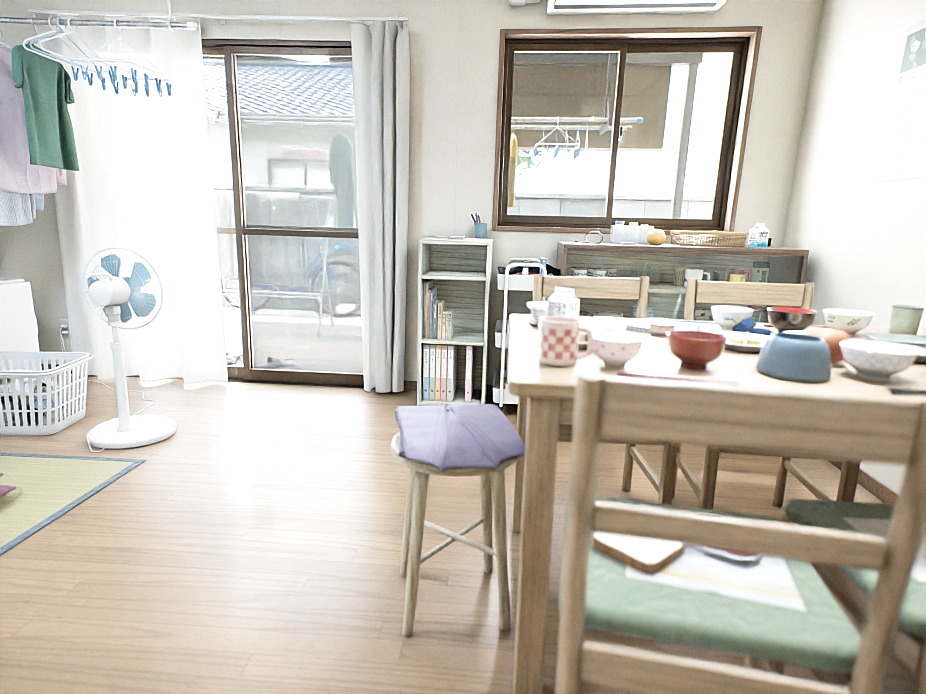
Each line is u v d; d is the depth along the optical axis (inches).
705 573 37.89
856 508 47.73
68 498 81.82
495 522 56.13
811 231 111.73
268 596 62.09
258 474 90.66
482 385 122.31
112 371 136.86
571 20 117.00
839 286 101.60
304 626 57.74
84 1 123.99
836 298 102.31
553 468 44.83
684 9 112.87
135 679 51.15
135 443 99.66
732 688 32.21
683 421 28.55
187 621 58.21
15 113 112.36
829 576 43.35
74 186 131.40
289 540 72.64
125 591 62.61
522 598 47.42
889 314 88.42
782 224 121.85
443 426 58.18
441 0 118.17
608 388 28.95
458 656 54.32
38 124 108.98
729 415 28.06
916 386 44.01
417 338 133.42
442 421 59.58
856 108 99.78
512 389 42.69
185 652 54.22
